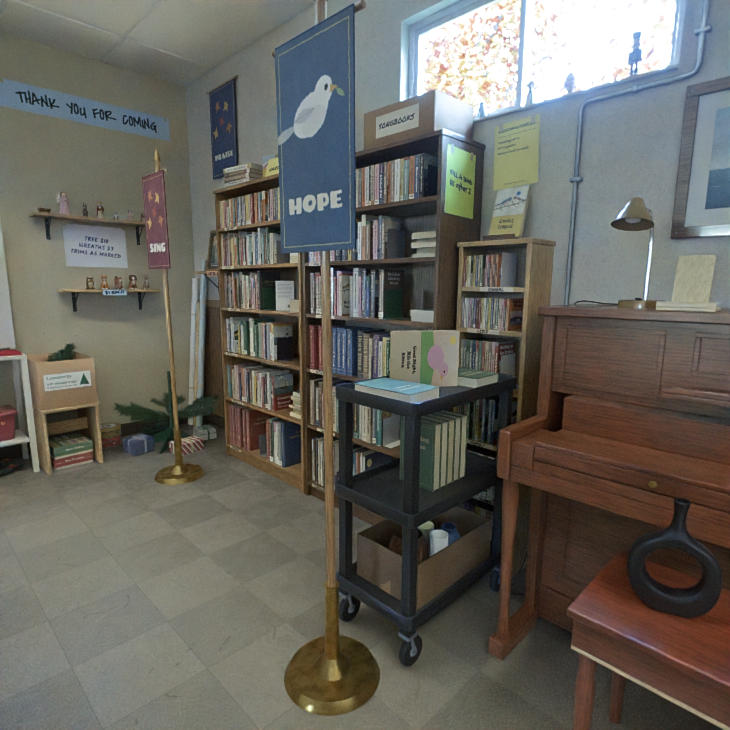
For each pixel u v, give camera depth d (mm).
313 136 1202
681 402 1343
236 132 3407
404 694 1436
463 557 1717
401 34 2313
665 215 1631
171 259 3946
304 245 1282
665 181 1620
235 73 3332
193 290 4034
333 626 1458
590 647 1070
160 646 1620
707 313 1252
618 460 1242
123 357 3777
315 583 1967
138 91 3617
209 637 1662
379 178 2142
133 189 3677
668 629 1018
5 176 3126
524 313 1827
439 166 1891
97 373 3660
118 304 3704
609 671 1527
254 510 2598
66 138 3334
